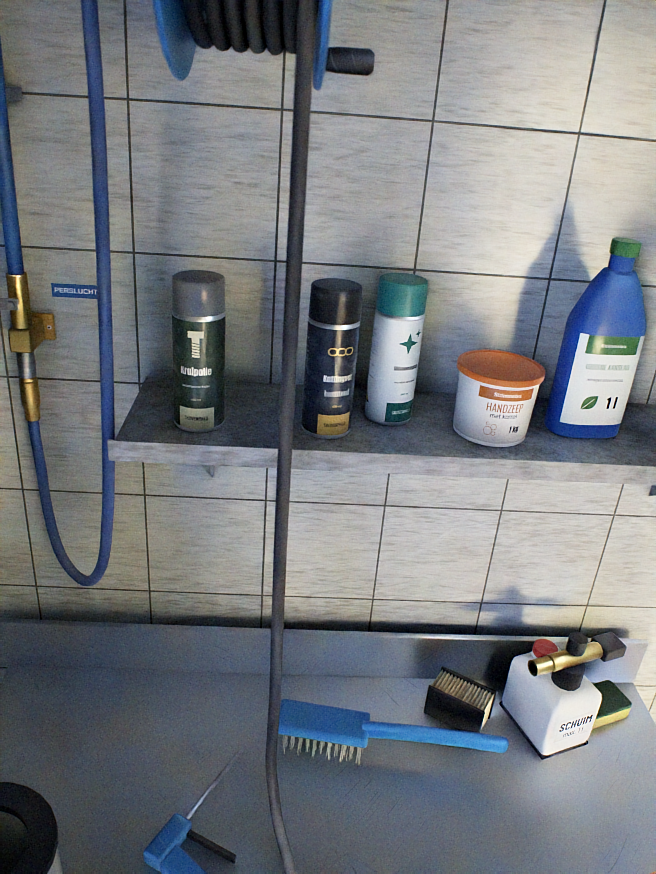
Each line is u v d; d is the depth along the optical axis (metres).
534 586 1.305
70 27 0.886
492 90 0.935
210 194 0.983
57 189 0.973
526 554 1.272
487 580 1.295
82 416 1.126
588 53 0.918
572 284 1.055
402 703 1.272
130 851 0.993
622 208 1.008
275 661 0.908
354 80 0.925
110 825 1.025
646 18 0.901
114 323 1.060
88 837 1.006
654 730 1.251
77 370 1.091
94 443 1.148
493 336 1.088
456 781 1.134
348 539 1.245
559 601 1.323
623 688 1.338
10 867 0.930
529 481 1.205
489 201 0.999
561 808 1.101
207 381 0.913
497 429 0.954
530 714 1.193
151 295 1.043
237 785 1.101
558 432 1.010
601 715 1.236
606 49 0.916
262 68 0.915
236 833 1.030
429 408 1.067
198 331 0.880
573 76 0.930
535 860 1.022
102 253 0.799
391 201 0.995
